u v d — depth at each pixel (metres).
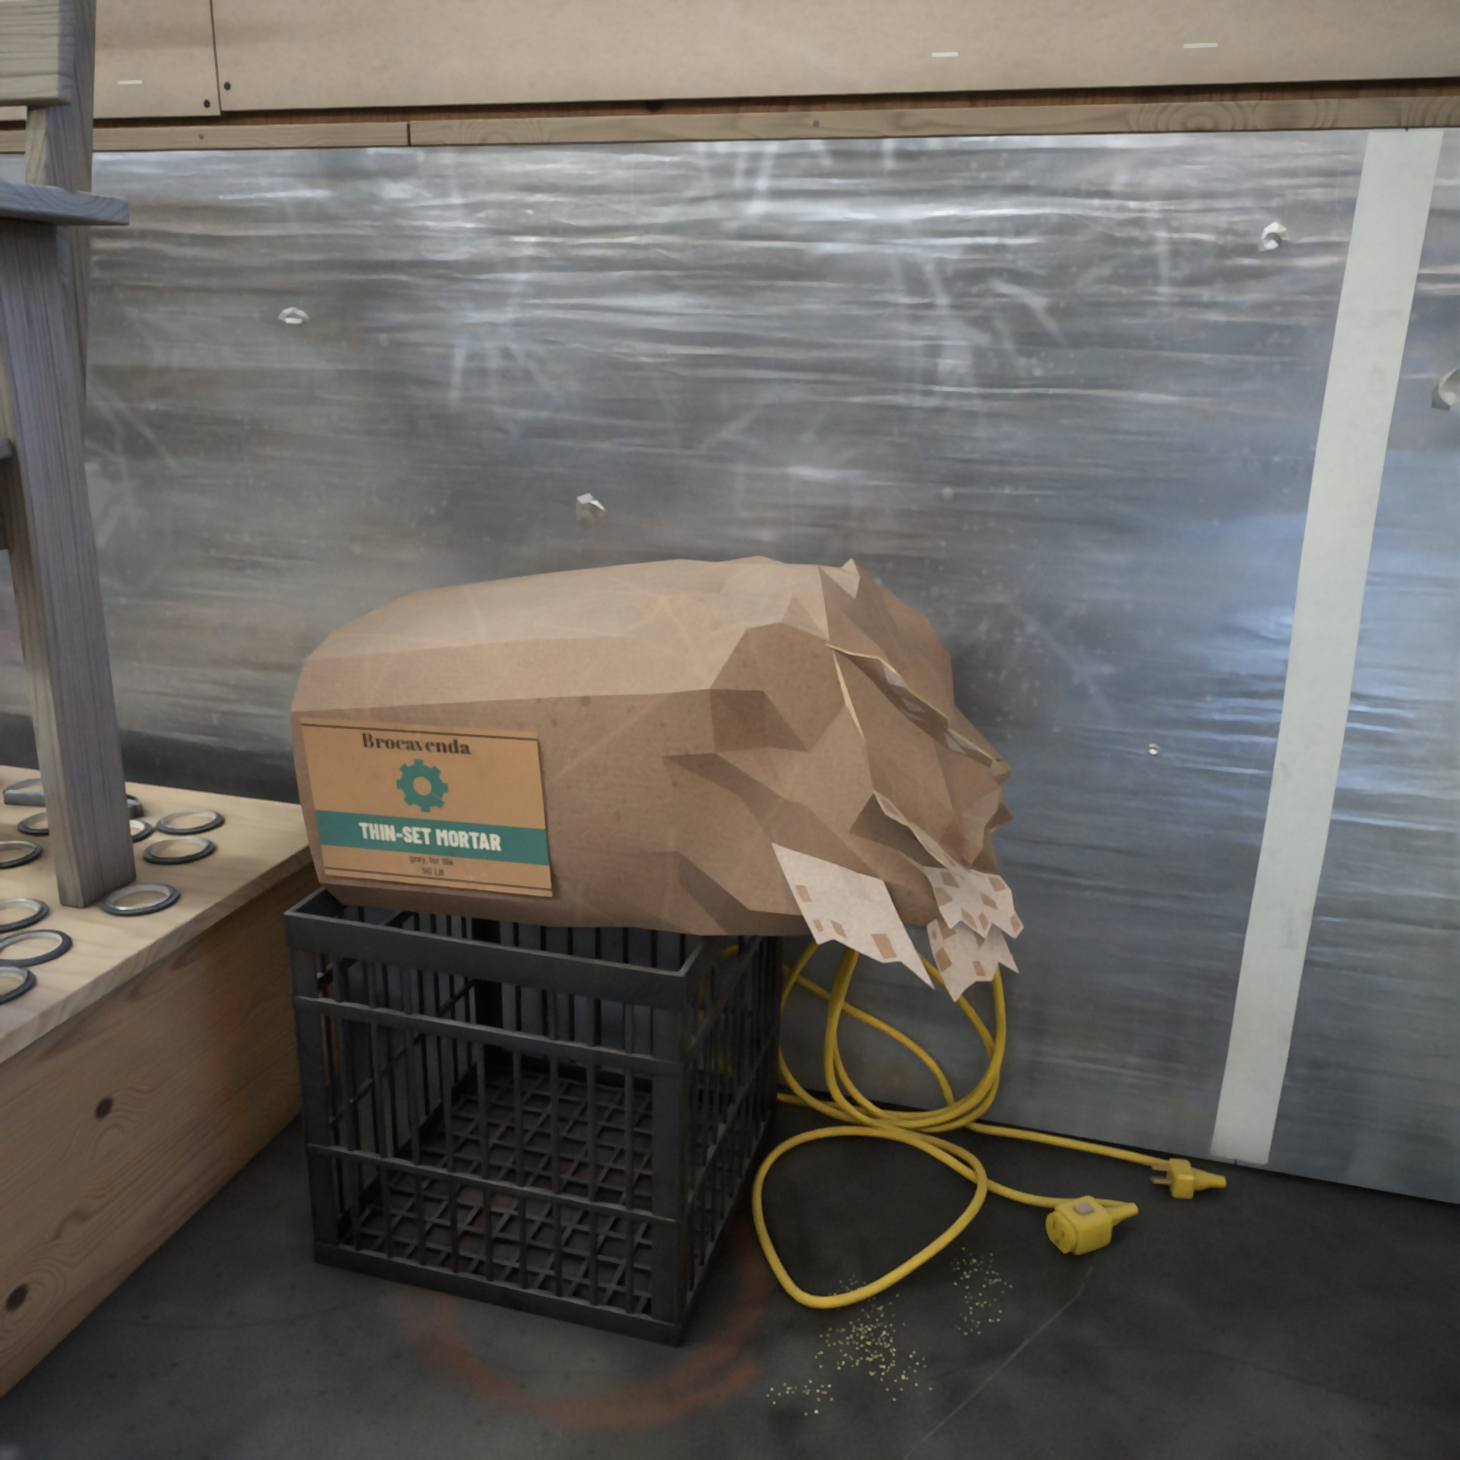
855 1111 1.268
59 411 0.978
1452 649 1.057
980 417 1.108
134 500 1.371
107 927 1.026
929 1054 1.296
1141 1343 1.021
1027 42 1.044
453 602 1.023
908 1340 1.018
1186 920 1.184
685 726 0.866
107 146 1.259
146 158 1.255
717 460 1.183
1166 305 1.043
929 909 0.897
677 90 1.129
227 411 1.309
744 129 1.092
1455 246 0.977
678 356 1.166
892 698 0.866
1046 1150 1.263
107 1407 0.938
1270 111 0.983
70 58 0.988
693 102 1.141
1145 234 1.033
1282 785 1.125
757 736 0.882
